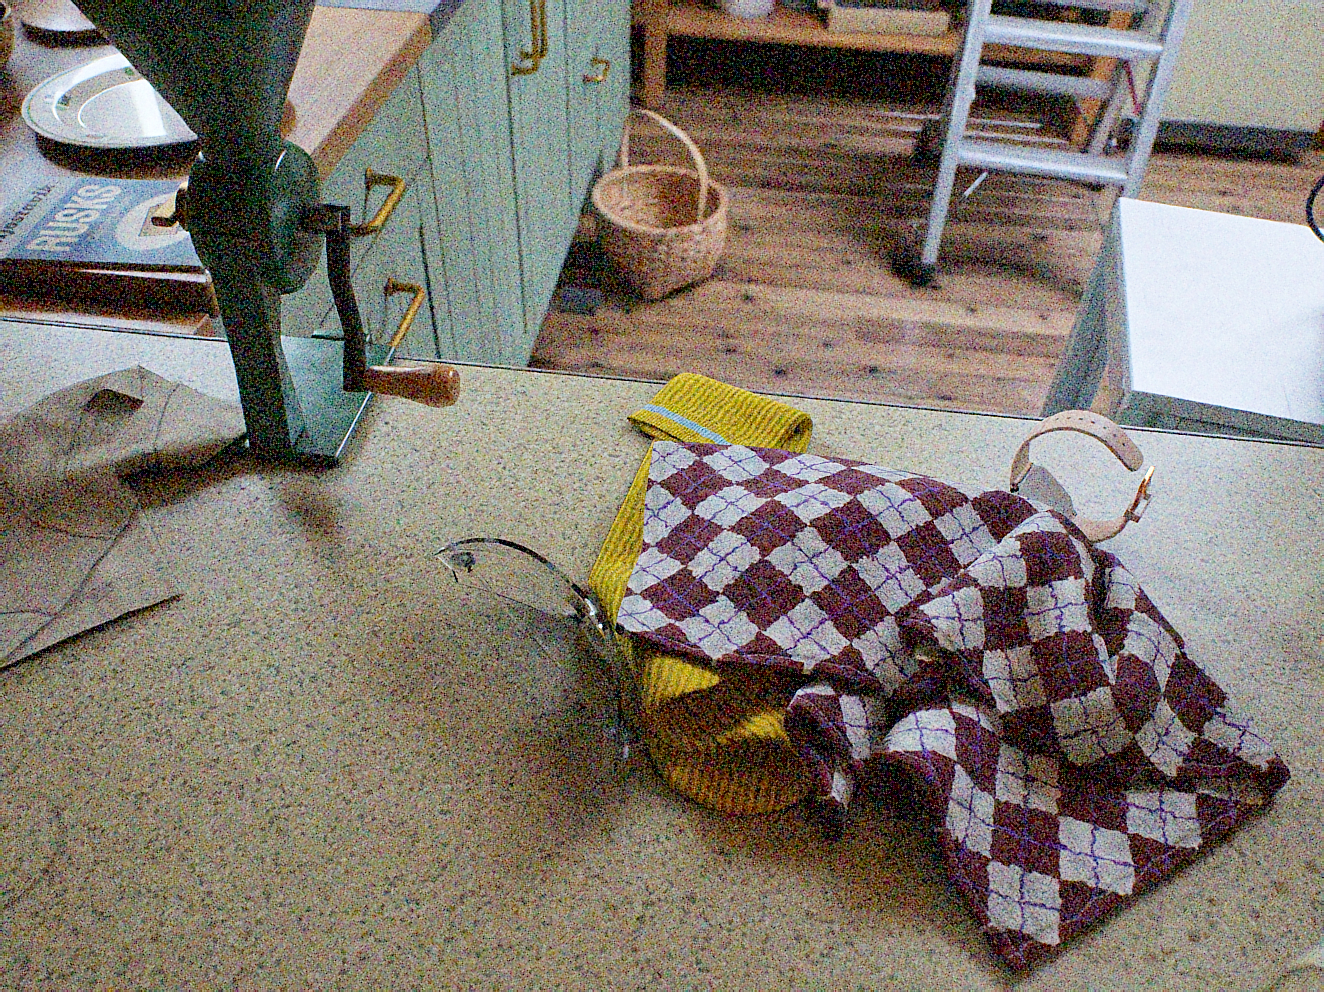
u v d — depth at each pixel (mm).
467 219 1394
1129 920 414
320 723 470
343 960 393
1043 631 475
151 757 454
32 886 411
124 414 609
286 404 578
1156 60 2143
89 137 814
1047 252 2544
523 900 413
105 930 399
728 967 396
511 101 1548
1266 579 554
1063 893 416
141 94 900
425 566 542
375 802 442
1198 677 478
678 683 445
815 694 450
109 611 509
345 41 1020
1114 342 858
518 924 406
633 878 421
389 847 427
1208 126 2891
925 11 3103
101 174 804
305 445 597
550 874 421
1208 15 2699
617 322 2264
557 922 407
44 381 645
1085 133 2980
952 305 2356
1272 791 452
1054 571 491
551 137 1888
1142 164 2191
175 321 697
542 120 1797
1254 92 2816
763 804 443
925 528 516
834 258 2491
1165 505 594
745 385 2112
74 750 456
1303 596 546
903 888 421
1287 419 733
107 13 431
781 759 457
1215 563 561
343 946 397
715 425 618
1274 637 525
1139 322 817
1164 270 877
